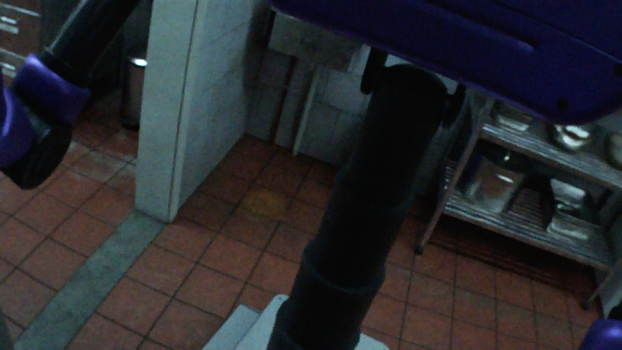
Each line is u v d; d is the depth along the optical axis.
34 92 0.594
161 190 1.873
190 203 2.094
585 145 1.841
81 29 0.594
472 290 2.068
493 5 0.494
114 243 1.779
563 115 0.513
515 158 2.078
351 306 0.830
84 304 1.509
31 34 1.912
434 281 2.063
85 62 0.614
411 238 2.277
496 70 0.524
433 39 0.538
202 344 1.525
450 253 2.252
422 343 1.755
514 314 1.994
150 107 1.703
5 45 1.980
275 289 1.814
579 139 1.819
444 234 2.367
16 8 1.872
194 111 1.826
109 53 2.515
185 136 1.790
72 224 1.794
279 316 0.954
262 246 1.990
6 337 0.981
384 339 1.733
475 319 1.921
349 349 0.925
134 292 1.621
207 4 1.536
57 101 0.595
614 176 1.855
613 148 1.888
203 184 2.226
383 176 0.711
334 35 1.937
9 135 0.499
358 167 0.730
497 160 2.026
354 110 2.466
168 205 1.902
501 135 1.873
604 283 2.016
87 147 2.221
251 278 1.829
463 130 2.367
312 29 1.947
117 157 2.221
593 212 2.104
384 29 0.556
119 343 1.432
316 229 2.165
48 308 1.444
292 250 2.015
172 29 1.538
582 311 2.101
